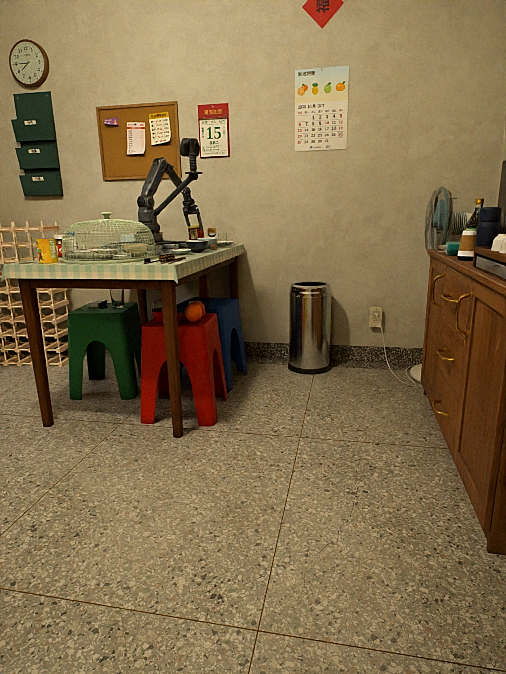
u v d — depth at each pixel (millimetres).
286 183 2743
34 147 2936
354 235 2743
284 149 2696
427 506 1484
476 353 1409
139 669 971
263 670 963
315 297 2591
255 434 1990
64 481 1666
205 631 1056
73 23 2749
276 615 1094
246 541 1343
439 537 1343
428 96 2478
